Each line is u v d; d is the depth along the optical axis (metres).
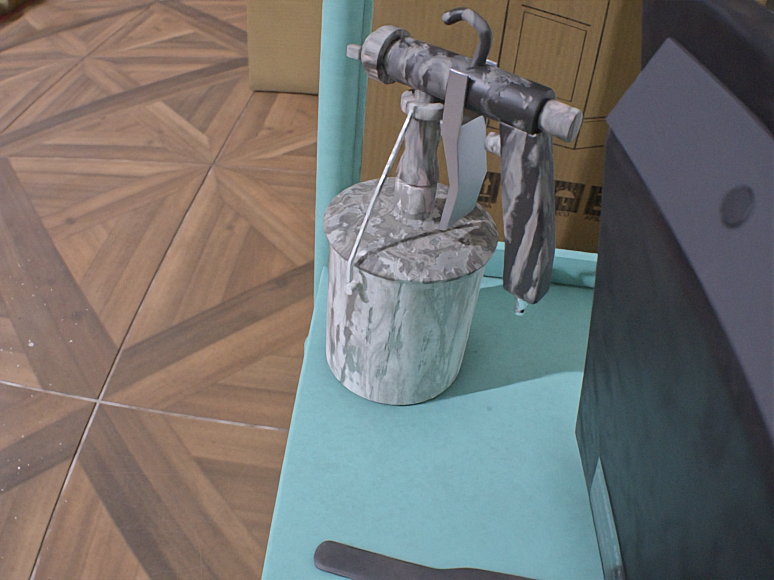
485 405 0.483
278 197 0.916
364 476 0.429
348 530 0.396
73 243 0.809
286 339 0.707
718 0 0.175
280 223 0.869
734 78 0.171
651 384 0.216
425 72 0.345
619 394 0.263
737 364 0.146
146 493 0.544
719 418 0.154
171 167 0.965
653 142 0.206
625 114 0.228
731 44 0.167
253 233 0.848
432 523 0.404
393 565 0.373
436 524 0.403
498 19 0.570
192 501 0.544
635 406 0.239
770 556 0.118
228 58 1.327
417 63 0.346
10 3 1.655
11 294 0.724
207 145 1.022
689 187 0.181
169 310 0.727
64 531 0.500
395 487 0.424
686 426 0.181
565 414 0.480
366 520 0.403
